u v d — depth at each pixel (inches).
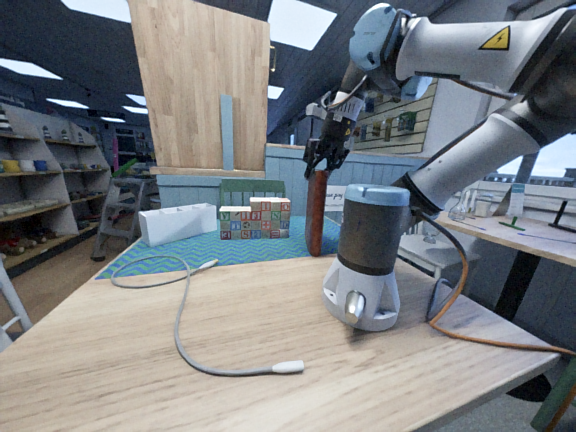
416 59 9.00
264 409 6.96
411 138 72.20
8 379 7.46
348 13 65.50
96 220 94.09
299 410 6.99
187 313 11.13
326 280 12.68
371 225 9.84
